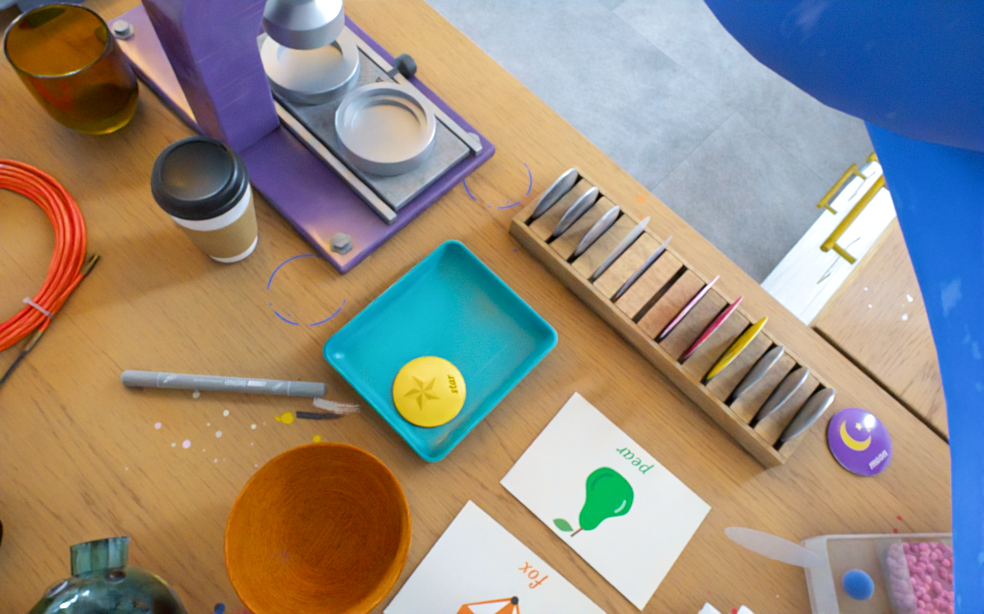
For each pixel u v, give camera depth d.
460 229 0.602
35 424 0.493
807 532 0.537
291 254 0.572
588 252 0.581
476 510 0.509
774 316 0.610
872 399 0.591
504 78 0.676
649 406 0.561
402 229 0.595
